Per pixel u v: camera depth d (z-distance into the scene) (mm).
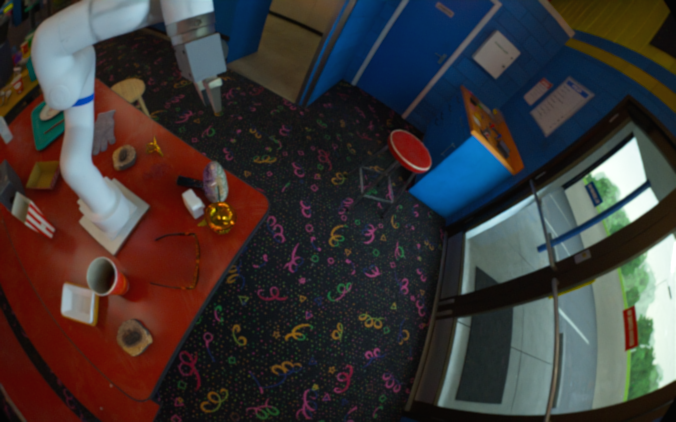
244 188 707
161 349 394
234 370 963
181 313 463
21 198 217
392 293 1591
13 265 279
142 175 568
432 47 2113
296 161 1815
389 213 1959
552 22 1143
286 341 1160
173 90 1640
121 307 389
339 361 1210
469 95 2116
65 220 378
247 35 2024
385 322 1456
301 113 2134
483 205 1794
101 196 363
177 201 590
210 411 782
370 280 1573
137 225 503
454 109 2172
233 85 1965
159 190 577
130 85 986
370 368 1251
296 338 1190
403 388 1245
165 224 545
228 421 789
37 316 300
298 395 1017
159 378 352
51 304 260
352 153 2138
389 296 1569
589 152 895
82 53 157
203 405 785
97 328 325
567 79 1161
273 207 1540
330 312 1349
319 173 1852
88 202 335
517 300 1034
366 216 1837
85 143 282
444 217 2256
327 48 1637
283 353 1118
